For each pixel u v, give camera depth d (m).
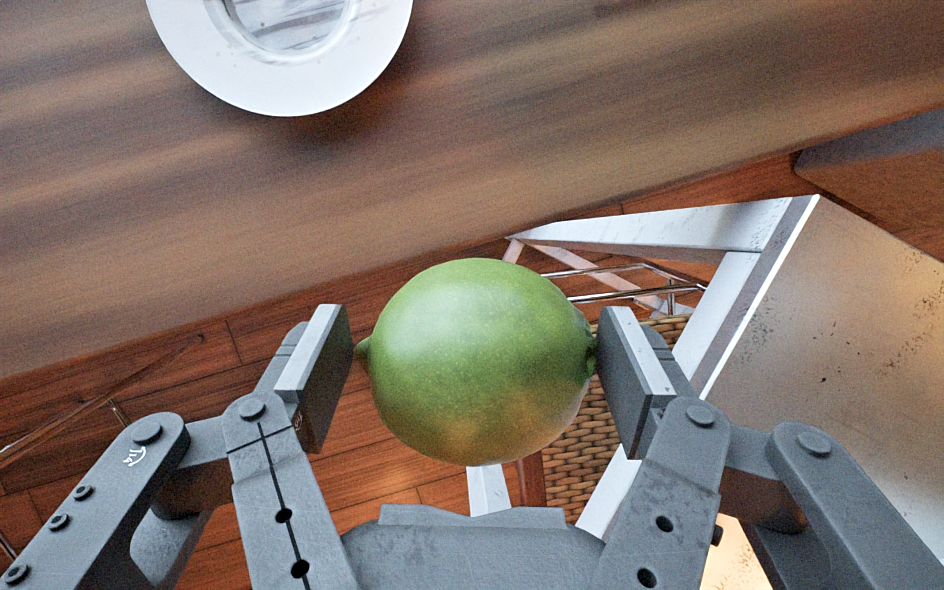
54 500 1.273
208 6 0.199
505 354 0.109
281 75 0.202
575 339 0.118
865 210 1.228
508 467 1.306
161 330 0.228
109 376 1.236
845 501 0.073
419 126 0.220
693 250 0.295
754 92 0.224
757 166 1.225
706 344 0.234
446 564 0.066
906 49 0.223
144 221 0.221
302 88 0.203
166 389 1.245
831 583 0.069
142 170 0.218
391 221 0.225
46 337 0.227
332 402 0.119
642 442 0.101
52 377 1.231
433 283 0.123
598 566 0.060
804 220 0.208
